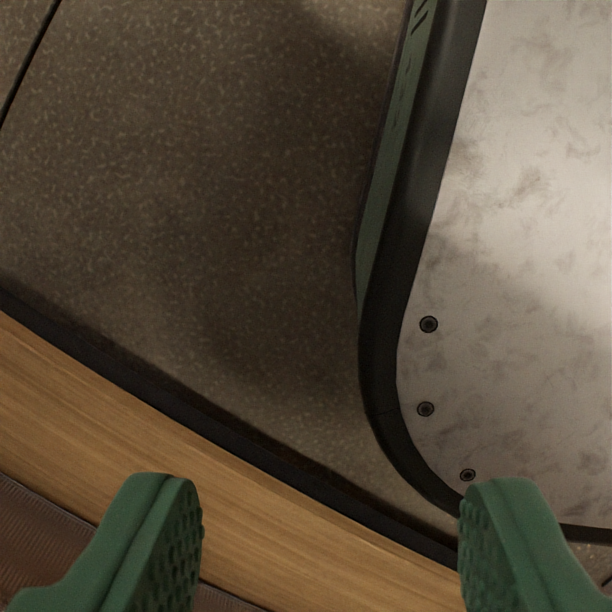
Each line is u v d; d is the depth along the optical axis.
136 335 0.544
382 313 0.246
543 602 0.059
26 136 0.475
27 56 0.449
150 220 0.500
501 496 0.082
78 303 0.535
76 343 0.377
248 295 0.521
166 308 0.531
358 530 0.377
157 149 0.475
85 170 0.485
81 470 0.363
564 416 0.259
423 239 0.232
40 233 0.510
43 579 0.308
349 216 0.488
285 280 0.514
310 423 0.568
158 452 0.352
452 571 0.396
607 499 0.277
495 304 0.240
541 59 0.201
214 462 0.352
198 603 0.361
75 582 0.062
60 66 0.451
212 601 0.370
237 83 0.451
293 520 0.366
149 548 0.071
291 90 0.451
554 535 0.072
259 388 0.557
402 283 0.240
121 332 0.544
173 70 0.449
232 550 0.380
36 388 0.341
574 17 0.194
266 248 0.504
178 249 0.509
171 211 0.496
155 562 0.070
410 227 0.231
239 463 0.364
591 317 0.239
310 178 0.478
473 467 0.272
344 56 0.438
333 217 0.490
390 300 0.243
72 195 0.495
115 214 0.499
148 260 0.514
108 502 0.372
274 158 0.473
